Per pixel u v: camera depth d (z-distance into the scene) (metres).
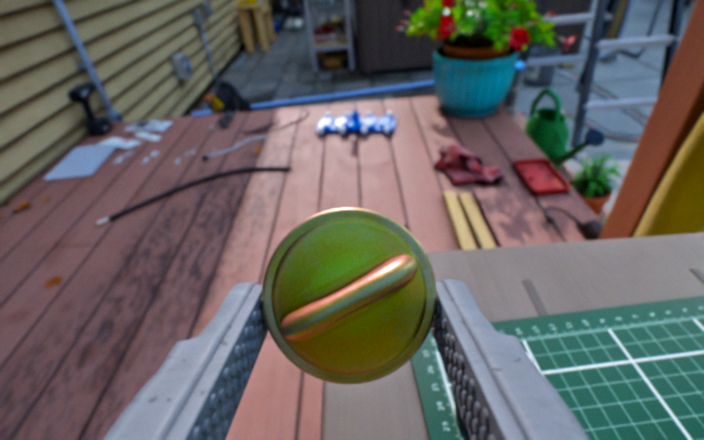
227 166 1.584
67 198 1.479
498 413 0.069
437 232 1.152
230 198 1.389
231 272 1.084
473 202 1.199
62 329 0.968
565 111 2.692
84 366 0.877
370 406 0.198
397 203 1.285
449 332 0.102
